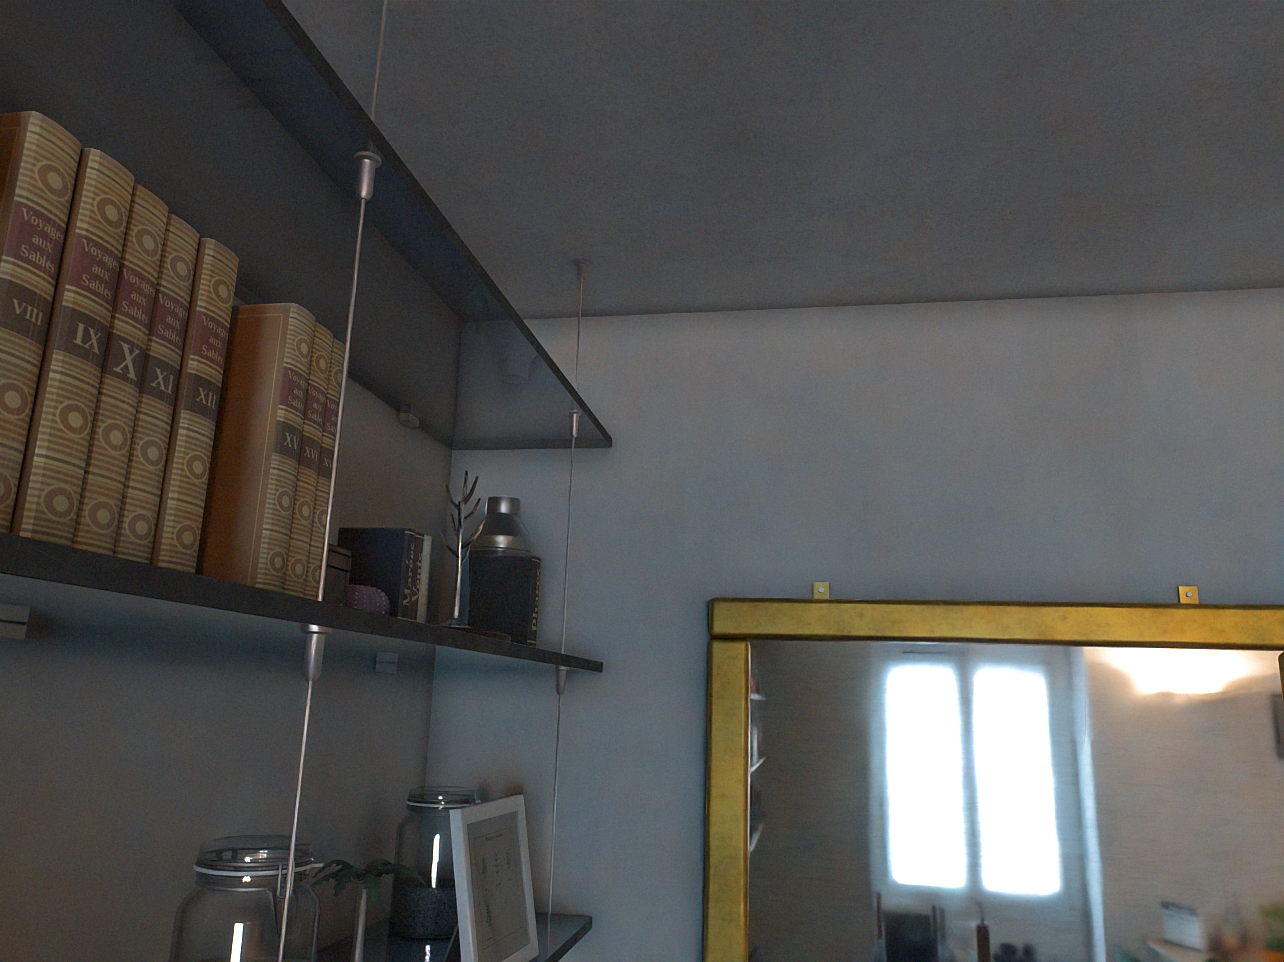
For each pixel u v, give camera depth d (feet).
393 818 4.035
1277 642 3.758
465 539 4.602
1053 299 4.353
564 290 4.459
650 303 4.571
